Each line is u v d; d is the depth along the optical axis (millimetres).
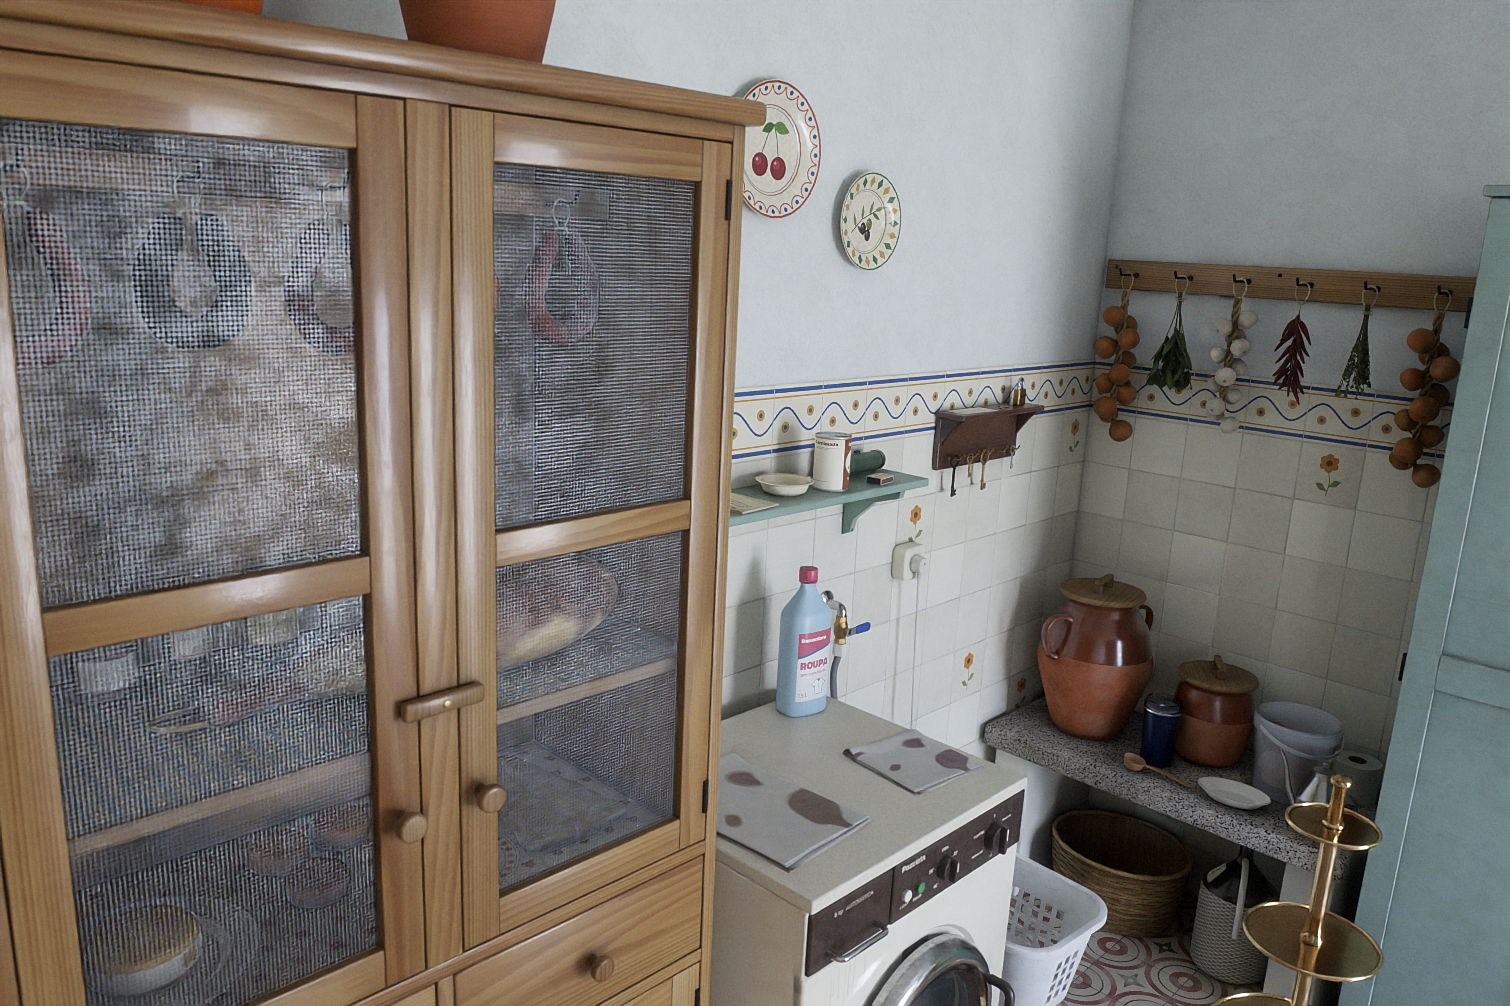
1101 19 2844
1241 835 2582
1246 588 2932
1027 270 2814
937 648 2841
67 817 1047
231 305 1181
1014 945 2503
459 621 1232
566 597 1441
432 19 1281
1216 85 2822
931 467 2665
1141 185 2996
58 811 967
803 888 1620
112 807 1069
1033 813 3095
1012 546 3017
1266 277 2772
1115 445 3145
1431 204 2519
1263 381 2833
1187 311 2953
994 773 2008
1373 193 2601
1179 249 2946
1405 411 2534
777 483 2201
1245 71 2768
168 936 1239
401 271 1103
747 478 2208
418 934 1271
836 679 2471
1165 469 3049
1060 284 2945
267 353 1456
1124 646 2875
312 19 1445
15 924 958
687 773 1550
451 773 1262
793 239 2178
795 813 1824
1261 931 1802
